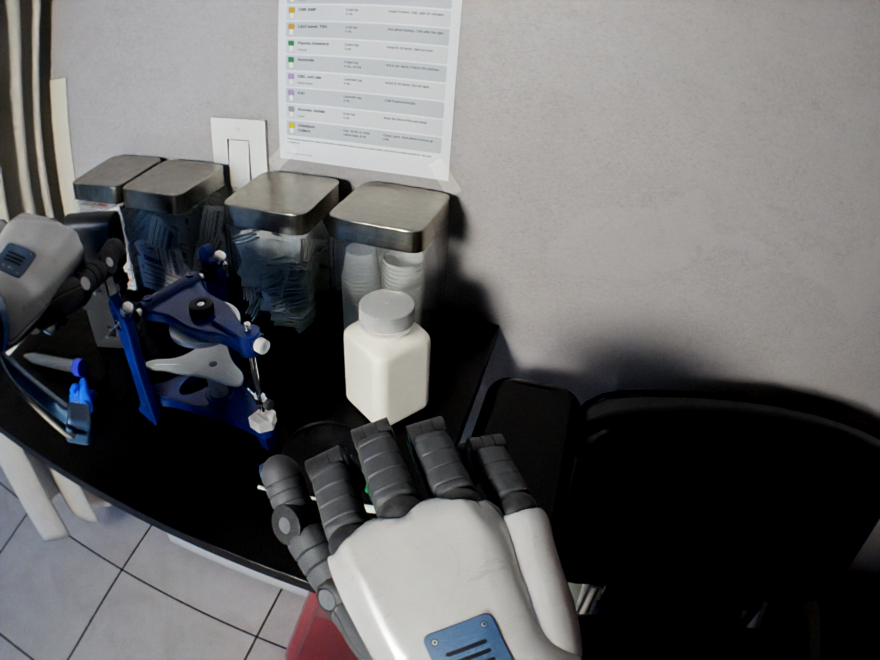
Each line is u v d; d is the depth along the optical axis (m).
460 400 0.648
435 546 0.268
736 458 0.600
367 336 0.565
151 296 0.532
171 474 0.527
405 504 0.285
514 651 0.243
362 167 0.698
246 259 0.671
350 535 0.278
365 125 0.669
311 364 0.681
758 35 0.497
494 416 0.651
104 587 1.230
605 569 0.693
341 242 0.766
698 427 0.597
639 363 0.745
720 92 0.545
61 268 0.403
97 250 0.595
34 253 0.382
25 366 0.623
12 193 0.771
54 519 1.000
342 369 0.678
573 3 0.539
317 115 0.678
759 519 0.622
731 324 0.680
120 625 1.145
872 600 0.896
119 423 0.572
